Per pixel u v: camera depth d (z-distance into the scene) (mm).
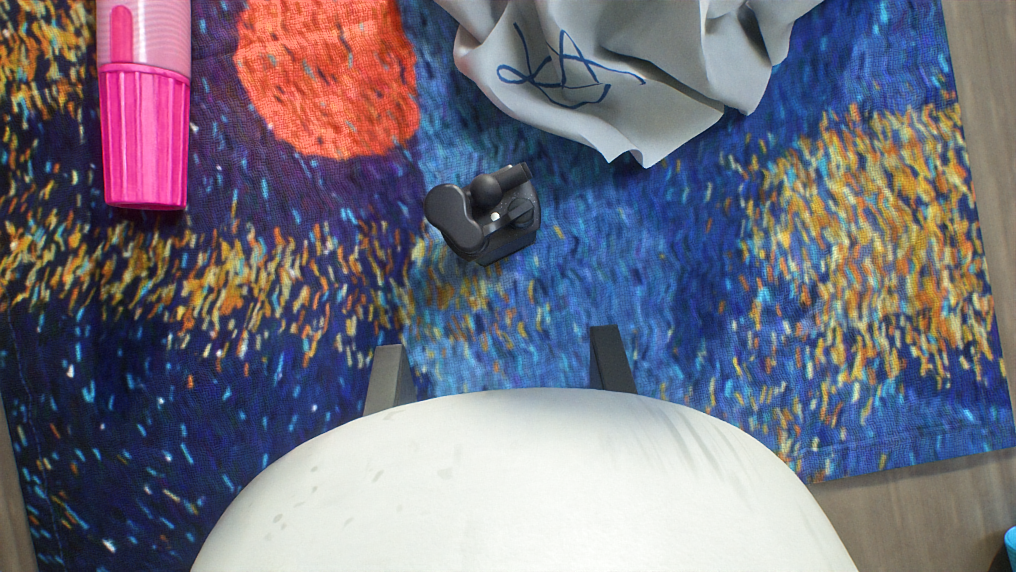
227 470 203
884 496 201
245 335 202
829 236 197
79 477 204
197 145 200
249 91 199
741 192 197
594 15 169
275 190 200
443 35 194
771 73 195
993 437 198
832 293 197
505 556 50
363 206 199
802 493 66
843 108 195
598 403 66
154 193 180
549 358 200
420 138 198
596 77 167
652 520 54
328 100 198
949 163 195
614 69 167
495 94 171
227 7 198
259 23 197
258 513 63
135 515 204
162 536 204
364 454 63
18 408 204
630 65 173
